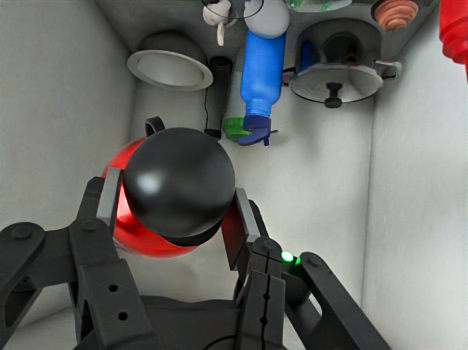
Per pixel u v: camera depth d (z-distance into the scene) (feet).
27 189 1.533
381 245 2.059
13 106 1.399
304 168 2.484
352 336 0.352
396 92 2.069
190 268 2.446
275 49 1.855
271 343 0.294
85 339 0.276
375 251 2.151
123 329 0.266
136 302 0.290
